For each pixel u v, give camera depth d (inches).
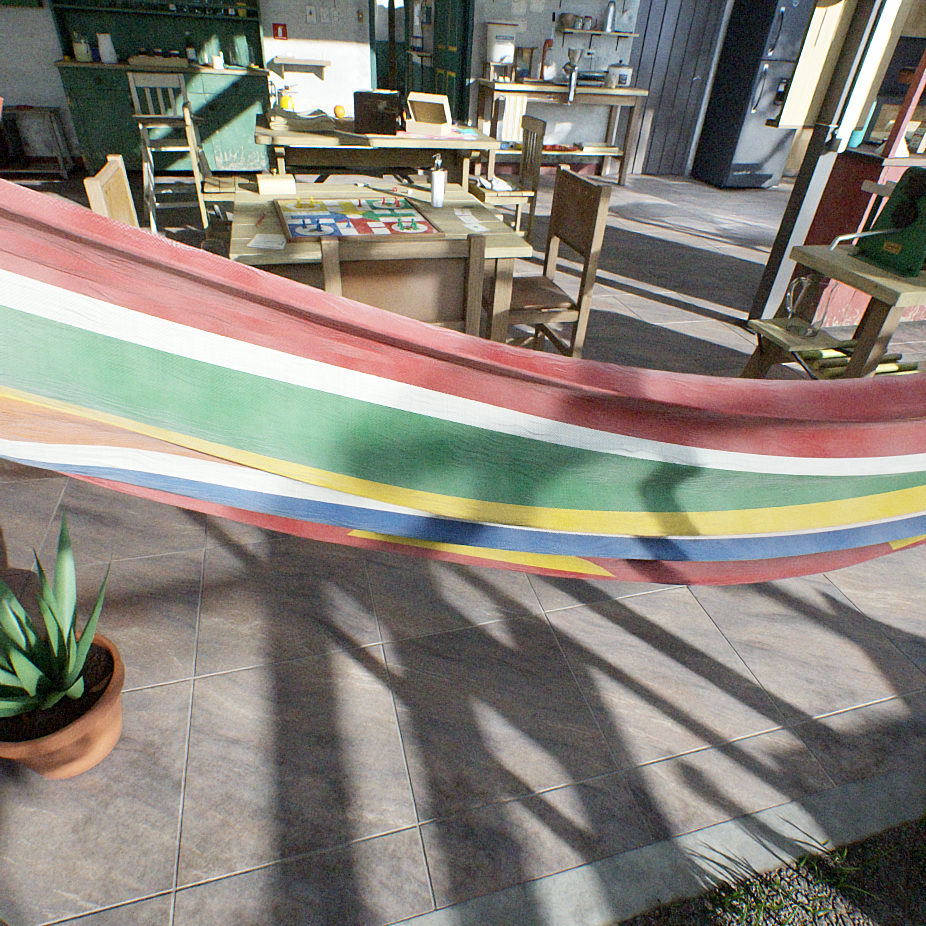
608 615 66.12
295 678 57.62
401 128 144.41
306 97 227.22
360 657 59.92
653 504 29.04
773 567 33.22
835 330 137.66
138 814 47.18
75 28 198.72
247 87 205.39
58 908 42.02
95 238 17.28
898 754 54.92
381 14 484.30
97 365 19.80
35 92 205.58
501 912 43.32
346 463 23.06
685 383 29.38
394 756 52.06
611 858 46.58
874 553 35.14
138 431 18.58
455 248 58.99
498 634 63.18
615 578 30.10
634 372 28.40
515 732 54.49
